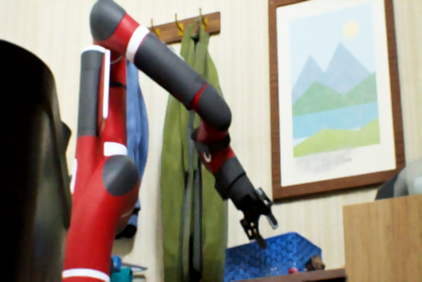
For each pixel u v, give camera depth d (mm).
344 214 1169
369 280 1129
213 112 2324
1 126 676
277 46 2982
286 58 2963
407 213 1138
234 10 3113
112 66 2521
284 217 2800
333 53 2905
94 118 2240
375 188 2721
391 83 2787
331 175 2774
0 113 678
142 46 2348
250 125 2947
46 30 3397
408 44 2832
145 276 2913
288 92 2921
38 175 708
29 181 692
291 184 2814
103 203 2131
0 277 651
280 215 2807
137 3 3279
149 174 3029
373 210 1156
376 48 2855
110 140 2426
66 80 3286
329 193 2770
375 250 1138
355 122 2801
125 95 2520
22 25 3286
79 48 3311
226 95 3017
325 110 2851
